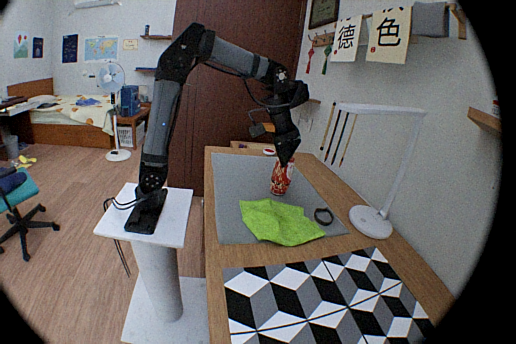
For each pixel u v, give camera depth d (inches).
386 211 18.75
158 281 20.62
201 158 61.86
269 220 17.72
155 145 15.67
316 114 40.96
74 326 19.89
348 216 20.72
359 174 27.26
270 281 12.45
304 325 9.11
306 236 16.83
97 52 109.35
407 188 18.27
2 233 28.78
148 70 114.69
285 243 15.72
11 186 26.48
